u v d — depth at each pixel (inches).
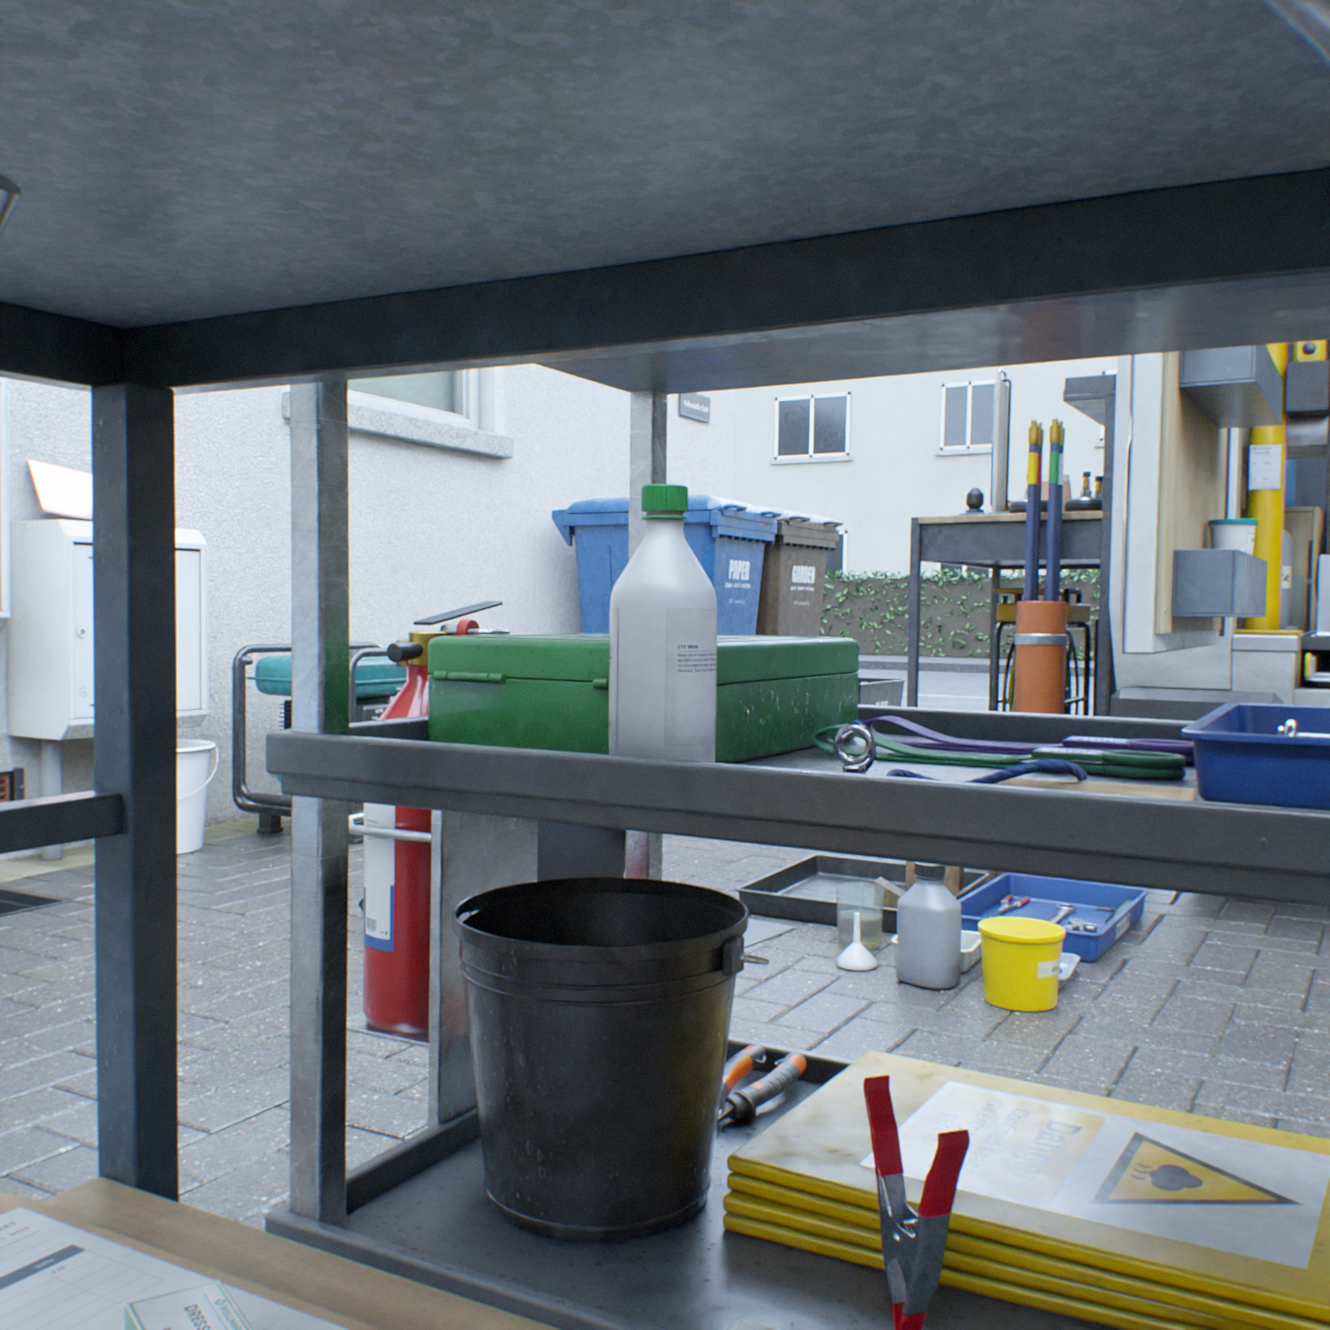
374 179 21.06
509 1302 32.66
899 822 27.33
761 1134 39.95
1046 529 122.83
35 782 128.12
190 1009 80.39
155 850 31.52
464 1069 44.17
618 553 192.48
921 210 22.30
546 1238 37.50
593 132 18.84
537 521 200.56
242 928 100.18
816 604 221.68
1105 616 119.95
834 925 102.58
